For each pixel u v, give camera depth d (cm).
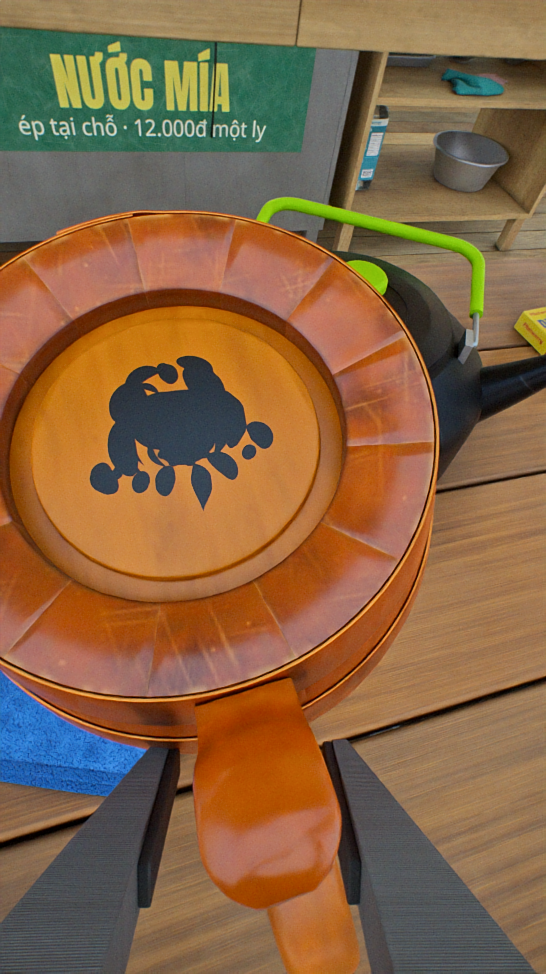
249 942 18.8
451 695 24.8
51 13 25.1
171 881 19.5
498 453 34.3
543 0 30.3
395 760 22.9
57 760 20.7
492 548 29.9
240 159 156.4
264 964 18.5
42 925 6.6
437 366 26.4
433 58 170.9
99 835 8.1
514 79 177.0
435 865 7.6
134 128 141.8
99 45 125.4
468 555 29.4
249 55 135.0
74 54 125.5
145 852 8.0
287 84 142.8
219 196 164.2
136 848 7.9
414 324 26.7
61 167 145.2
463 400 26.9
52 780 20.6
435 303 28.3
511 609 27.8
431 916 6.8
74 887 7.1
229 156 154.8
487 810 22.2
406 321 26.7
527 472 33.9
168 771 9.9
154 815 8.8
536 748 23.9
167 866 19.8
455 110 305.0
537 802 22.6
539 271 48.4
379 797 9.1
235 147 152.9
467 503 31.6
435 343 26.2
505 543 30.2
